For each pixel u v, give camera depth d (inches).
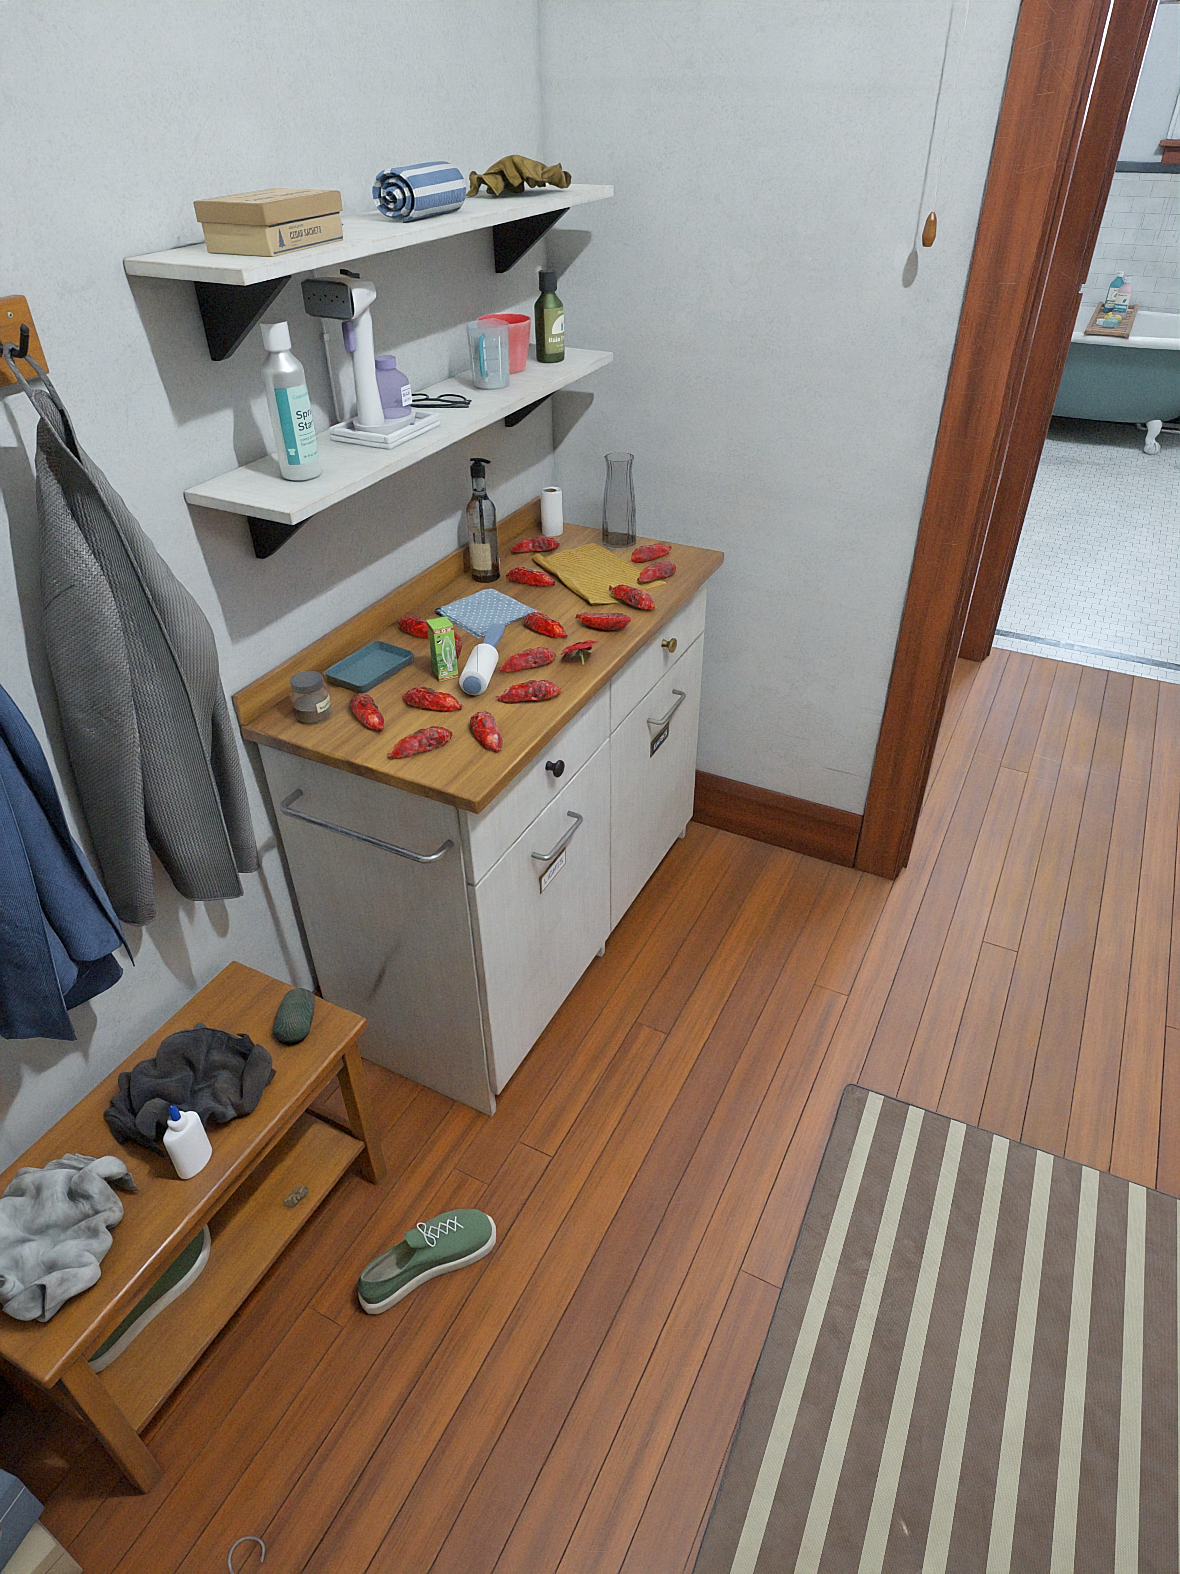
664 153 77.29
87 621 49.27
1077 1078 83.65
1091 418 212.52
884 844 101.90
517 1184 76.48
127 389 53.24
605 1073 84.73
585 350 84.74
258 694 67.55
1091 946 95.95
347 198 63.68
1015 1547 57.35
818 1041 87.16
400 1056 83.00
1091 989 91.55
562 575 84.91
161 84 50.39
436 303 74.41
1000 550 131.28
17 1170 58.33
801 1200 75.09
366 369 62.41
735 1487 59.95
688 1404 63.82
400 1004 78.38
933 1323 67.51
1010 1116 80.76
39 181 46.29
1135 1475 60.16
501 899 69.92
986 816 112.48
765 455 86.51
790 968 94.17
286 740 65.89
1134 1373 64.77
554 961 82.40
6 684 51.51
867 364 78.68
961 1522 58.35
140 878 58.21
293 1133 73.80
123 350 52.42
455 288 75.96
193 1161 57.17
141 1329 62.35
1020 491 126.23
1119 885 102.89
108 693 51.17
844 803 102.43
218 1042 62.73
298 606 69.70
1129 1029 87.77
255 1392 64.76
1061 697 132.94
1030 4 62.20
